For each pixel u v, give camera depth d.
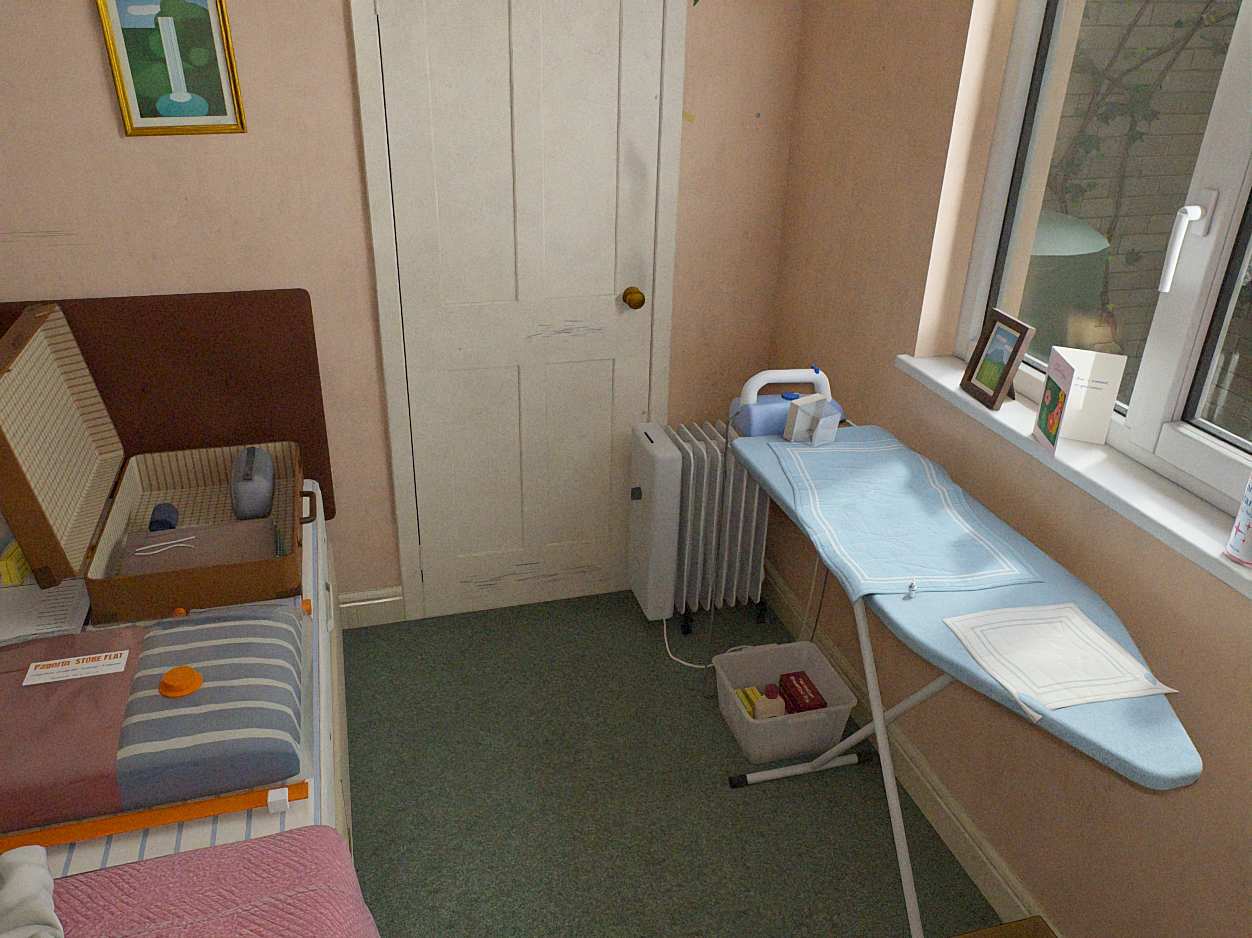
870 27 2.262
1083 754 1.818
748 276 2.848
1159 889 1.675
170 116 2.275
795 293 2.765
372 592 2.949
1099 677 1.454
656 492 2.719
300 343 2.502
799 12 2.565
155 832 1.530
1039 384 1.970
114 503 2.239
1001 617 1.587
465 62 2.391
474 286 2.632
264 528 2.230
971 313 2.158
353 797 2.363
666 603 2.892
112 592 1.970
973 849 2.169
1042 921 1.836
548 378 2.805
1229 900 1.538
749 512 2.863
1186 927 1.628
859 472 2.051
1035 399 1.986
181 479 2.516
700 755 2.515
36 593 2.095
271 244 2.457
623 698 2.708
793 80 2.637
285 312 2.458
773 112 2.660
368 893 2.118
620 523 3.072
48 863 1.375
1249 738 1.470
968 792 2.191
